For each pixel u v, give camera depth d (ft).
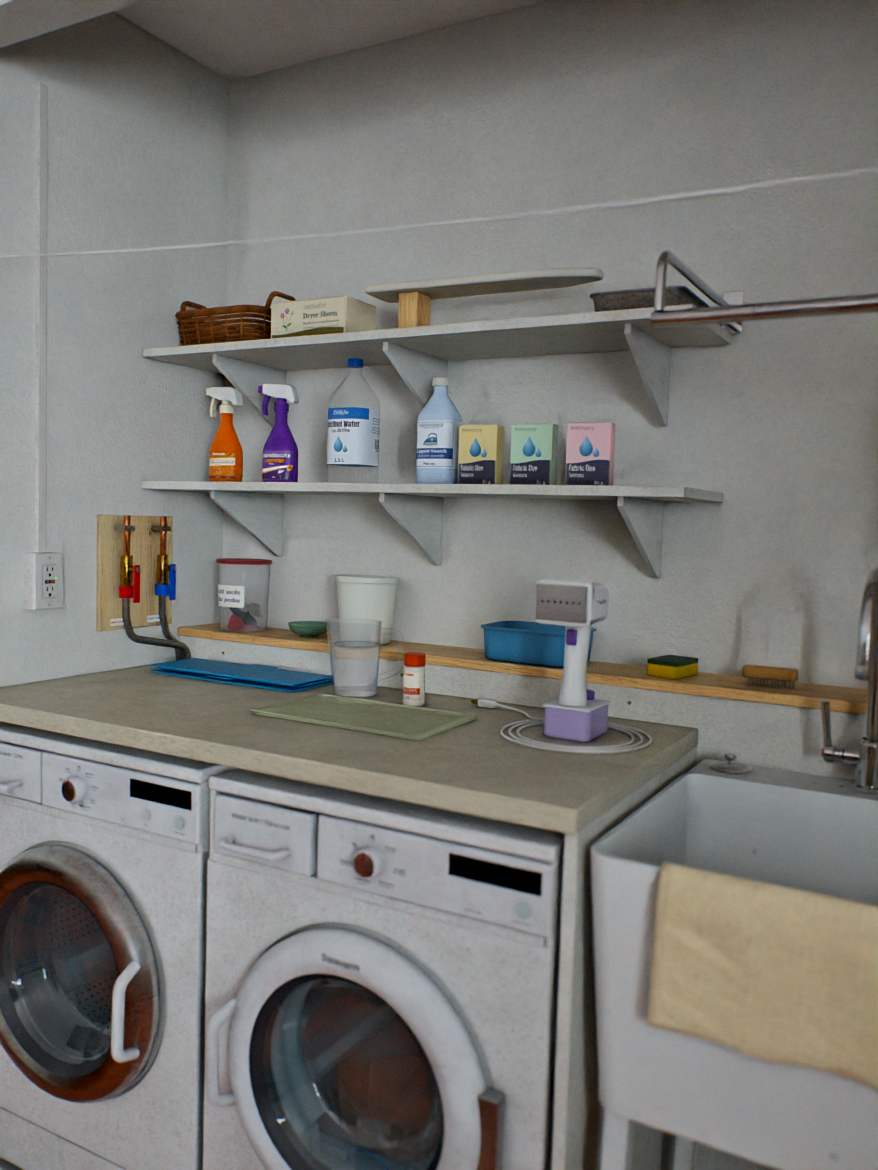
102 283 6.944
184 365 7.624
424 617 7.261
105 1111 5.599
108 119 6.904
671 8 6.170
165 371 7.521
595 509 6.563
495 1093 4.283
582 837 4.134
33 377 6.493
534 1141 4.244
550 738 5.348
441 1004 4.360
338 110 7.444
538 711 6.102
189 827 5.159
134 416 7.277
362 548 7.509
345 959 4.519
